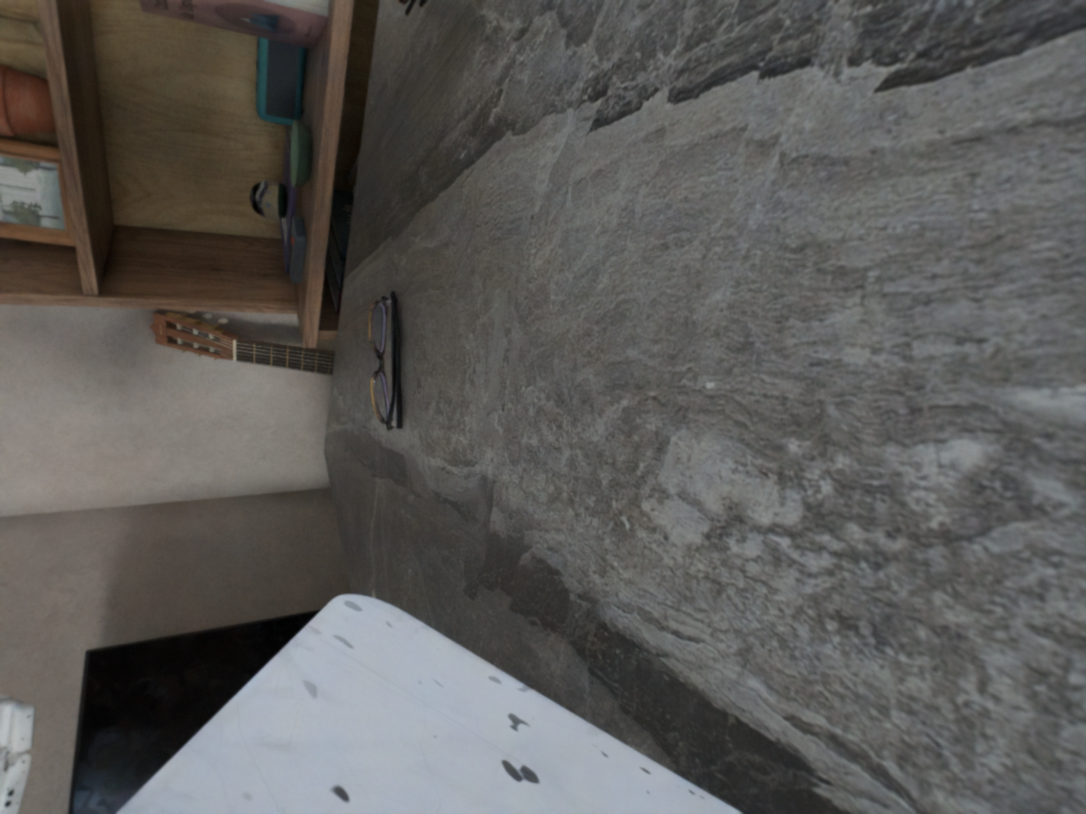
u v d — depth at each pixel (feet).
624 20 0.894
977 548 0.489
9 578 4.331
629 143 0.893
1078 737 0.427
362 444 2.610
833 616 0.610
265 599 4.850
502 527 1.330
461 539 1.559
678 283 0.806
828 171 0.603
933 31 0.507
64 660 4.054
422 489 1.848
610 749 0.193
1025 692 0.458
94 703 3.428
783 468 0.662
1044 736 0.446
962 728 0.500
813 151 0.617
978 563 0.488
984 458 0.483
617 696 0.953
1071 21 0.420
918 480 0.531
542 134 1.127
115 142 3.228
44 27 2.238
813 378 0.626
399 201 2.005
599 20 0.952
